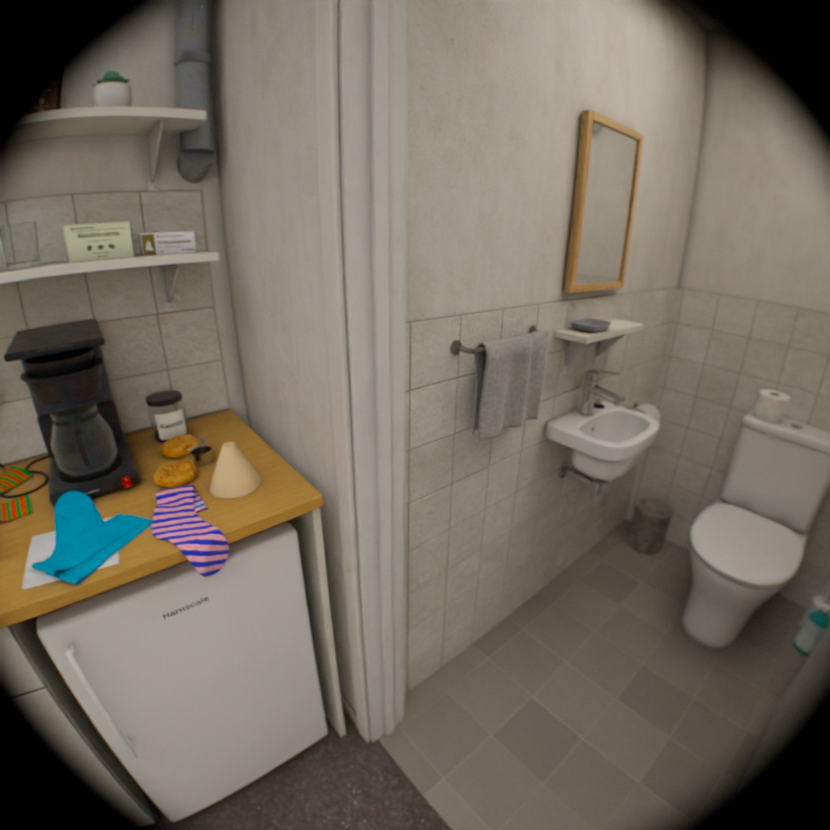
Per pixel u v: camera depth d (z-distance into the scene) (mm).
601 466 1300
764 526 1473
